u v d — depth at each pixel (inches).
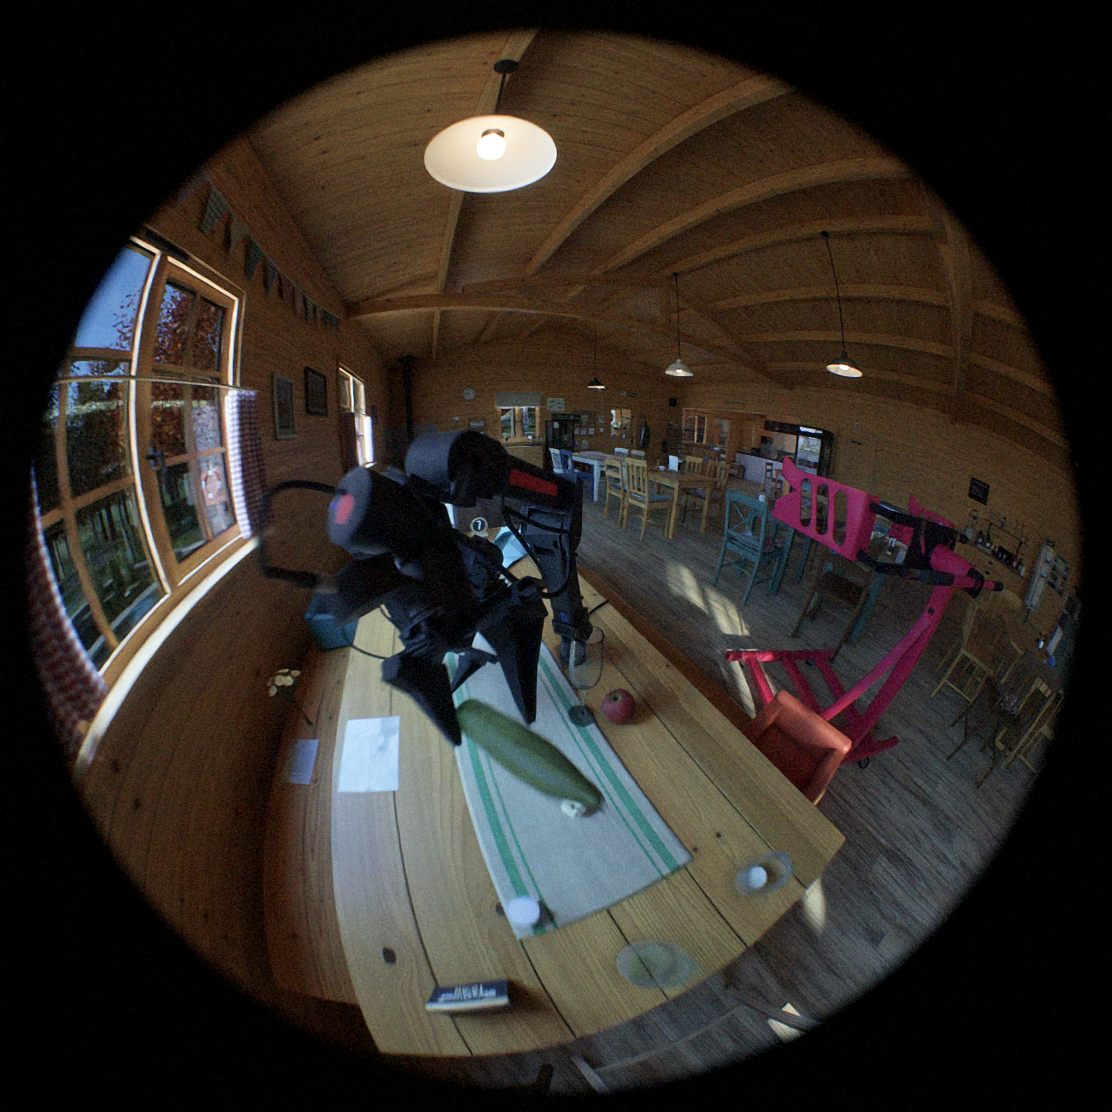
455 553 9.78
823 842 8.72
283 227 16.68
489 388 230.25
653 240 68.11
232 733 19.01
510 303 95.09
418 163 19.57
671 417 306.63
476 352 212.77
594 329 214.53
